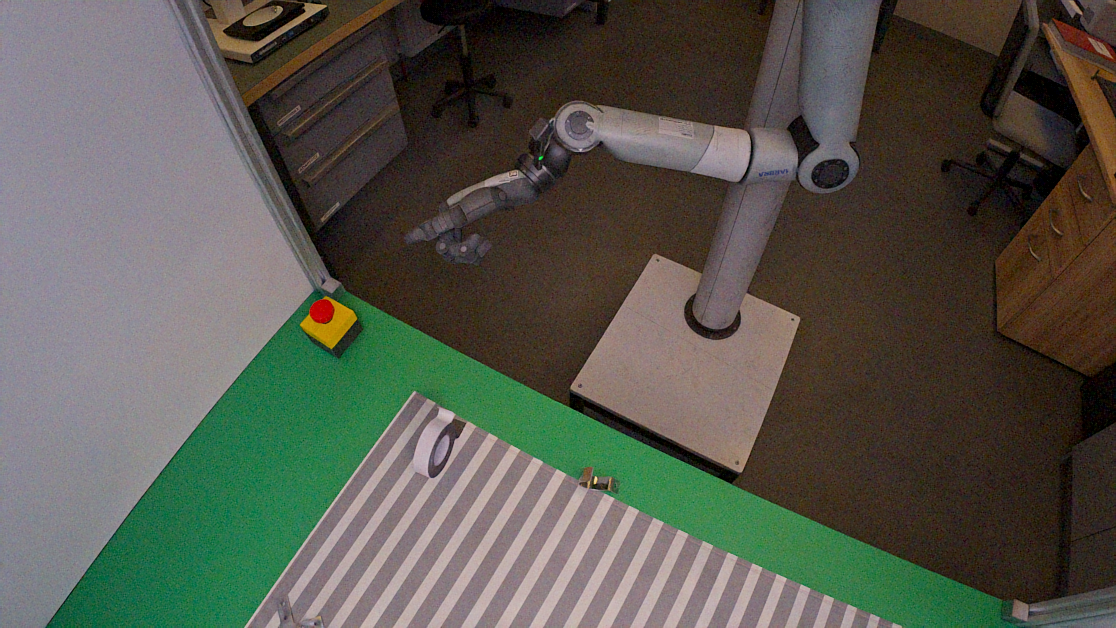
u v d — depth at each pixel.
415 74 2.716
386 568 0.651
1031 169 2.324
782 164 0.721
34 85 0.381
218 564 0.640
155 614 0.588
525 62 2.751
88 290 0.521
